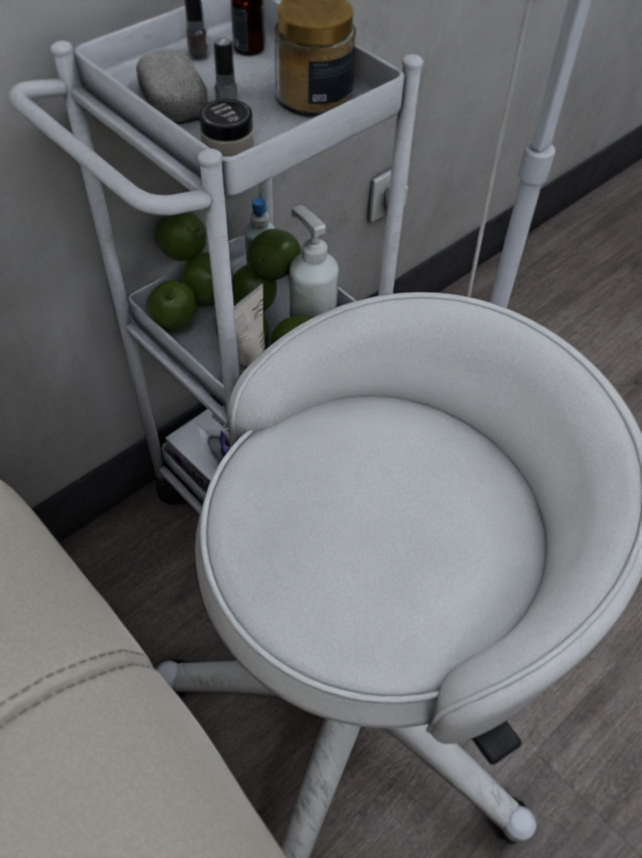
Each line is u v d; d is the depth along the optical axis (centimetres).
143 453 134.8
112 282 100.1
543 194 178.6
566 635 62.7
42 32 80.4
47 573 44.3
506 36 134.2
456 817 110.0
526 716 118.6
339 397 85.3
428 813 110.2
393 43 116.4
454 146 143.7
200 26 82.3
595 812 110.8
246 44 84.7
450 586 71.6
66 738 36.6
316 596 70.9
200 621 126.3
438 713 65.2
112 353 115.7
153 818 34.9
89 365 114.0
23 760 35.6
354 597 70.9
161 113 72.5
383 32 113.6
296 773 112.9
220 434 128.1
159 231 104.1
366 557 73.0
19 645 39.4
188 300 101.3
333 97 77.7
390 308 81.7
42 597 42.4
